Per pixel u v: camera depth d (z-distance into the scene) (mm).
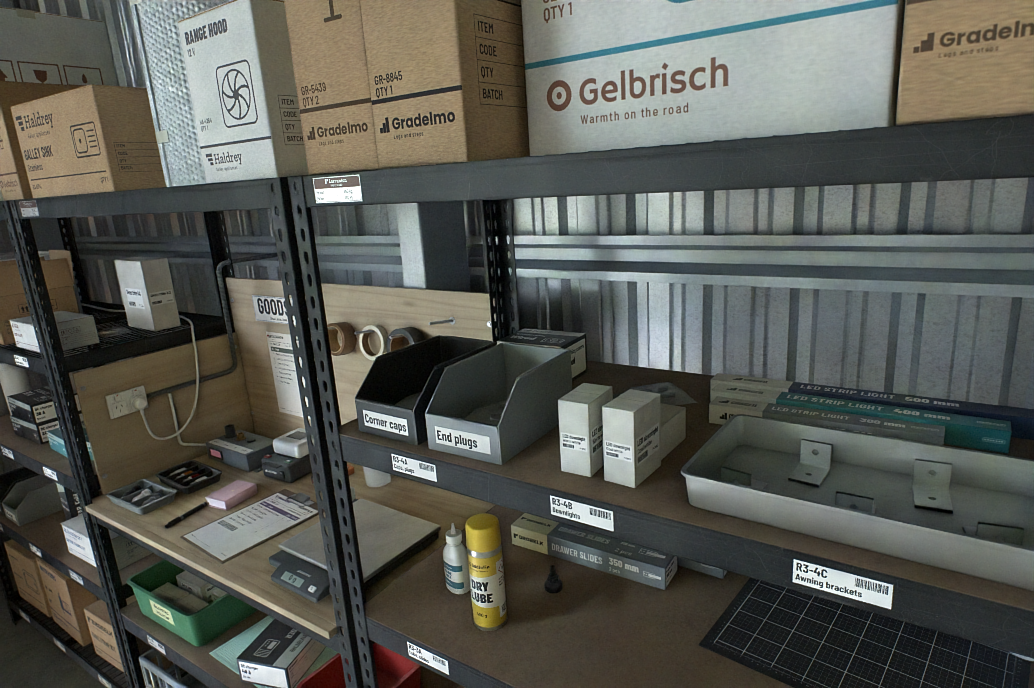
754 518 802
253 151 1175
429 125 916
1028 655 634
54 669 2604
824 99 742
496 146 941
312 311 1132
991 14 541
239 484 1967
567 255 1844
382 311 1884
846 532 739
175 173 1443
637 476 912
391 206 2192
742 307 1604
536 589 1330
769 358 1598
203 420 2273
